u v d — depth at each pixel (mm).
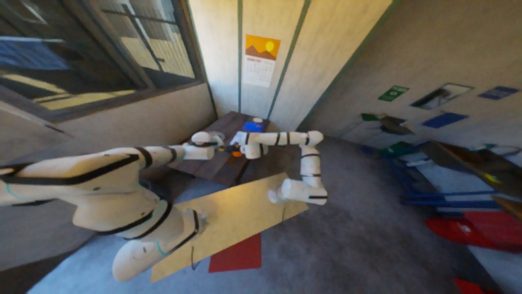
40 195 166
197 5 836
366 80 1578
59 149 615
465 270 1128
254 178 1572
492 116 1510
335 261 1046
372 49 1318
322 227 1238
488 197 1304
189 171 854
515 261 1056
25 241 647
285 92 1207
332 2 659
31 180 153
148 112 940
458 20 1020
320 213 1344
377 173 1969
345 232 1232
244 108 1580
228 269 676
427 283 1019
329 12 691
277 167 1770
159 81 2941
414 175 1812
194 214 416
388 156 2254
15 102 477
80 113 643
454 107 1547
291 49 888
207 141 554
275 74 1083
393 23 1131
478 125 1593
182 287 828
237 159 1001
